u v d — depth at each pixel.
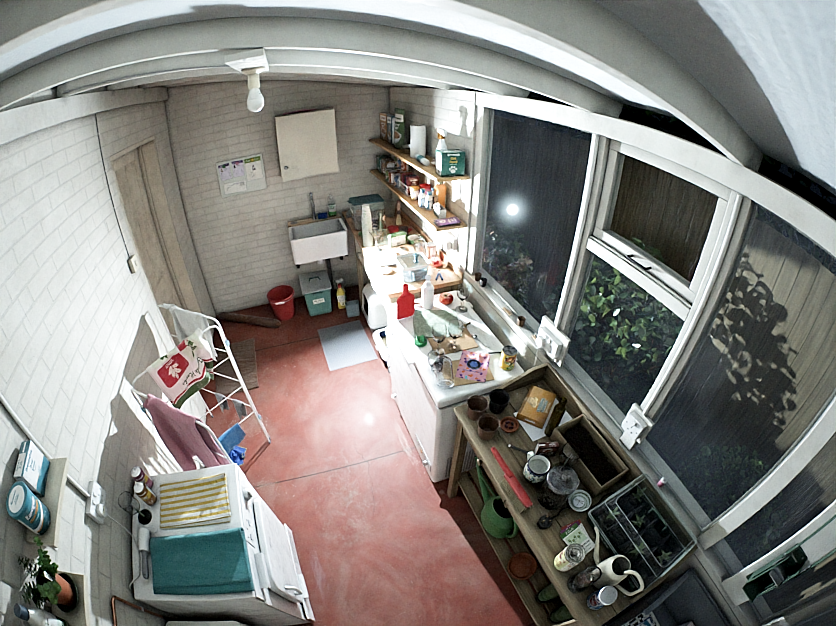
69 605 0.333
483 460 1.358
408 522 1.908
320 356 3.081
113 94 1.224
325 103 2.813
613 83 0.773
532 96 1.514
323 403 2.658
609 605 0.798
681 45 0.303
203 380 1.670
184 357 1.586
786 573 0.390
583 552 0.903
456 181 2.183
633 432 1.145
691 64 0.351
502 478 1.277
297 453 2.283
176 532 0.997
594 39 0.326
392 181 2.879
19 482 0.403
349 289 3.945
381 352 2.967
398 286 2.341
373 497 2.043
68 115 0.824
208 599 0.808
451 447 1.897
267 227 3.273
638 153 0.961
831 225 0.376
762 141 0.502
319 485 2.094
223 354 3.053
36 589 0.261
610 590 0.770
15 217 0.602
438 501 2.024
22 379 0.599
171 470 1.582
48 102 0.646
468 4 0.271
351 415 2.574
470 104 1.783
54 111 0.707
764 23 0.120
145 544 0.883
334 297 3.819
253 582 0.922
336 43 0.704
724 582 0.646
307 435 2.411
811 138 0.265
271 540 1.265
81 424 0.895
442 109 2.102
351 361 3.030
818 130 0.220
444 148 2.007
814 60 0.101
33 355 0.685
